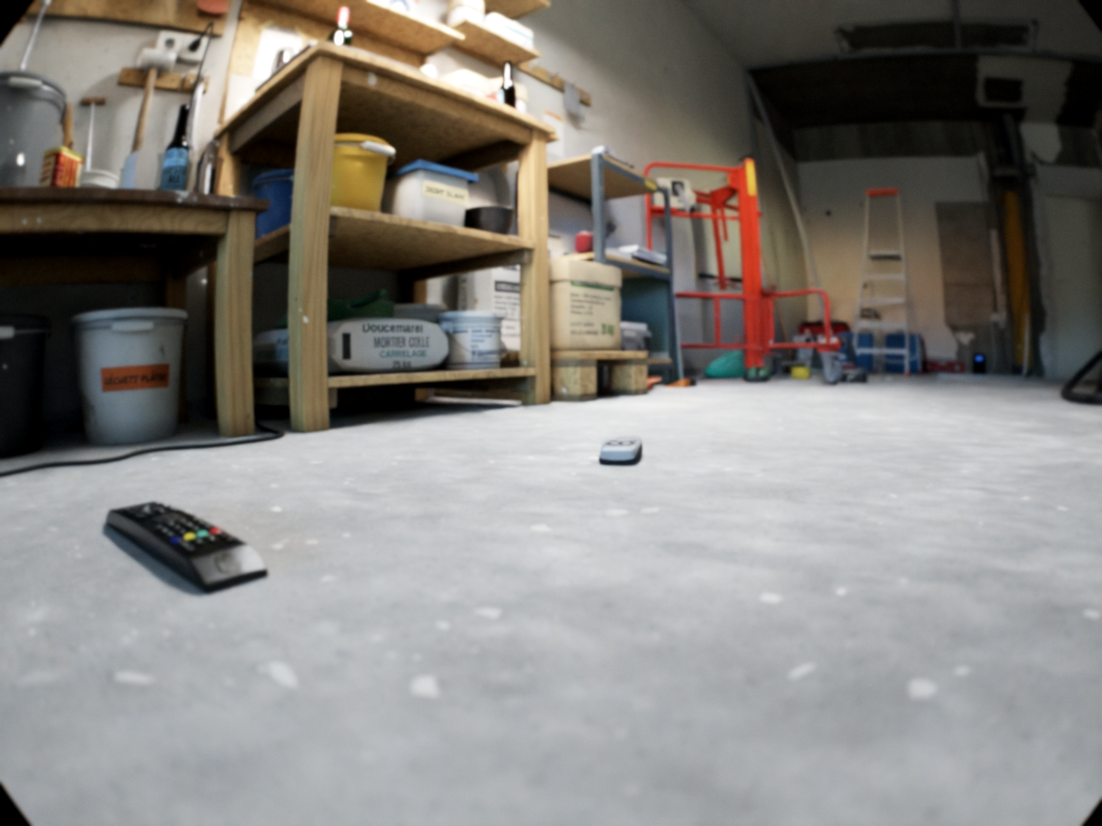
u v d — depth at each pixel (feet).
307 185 3.345
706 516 1.538
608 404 5.314
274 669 0.711
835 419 3.799
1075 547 0.939
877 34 12.035
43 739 0.400
